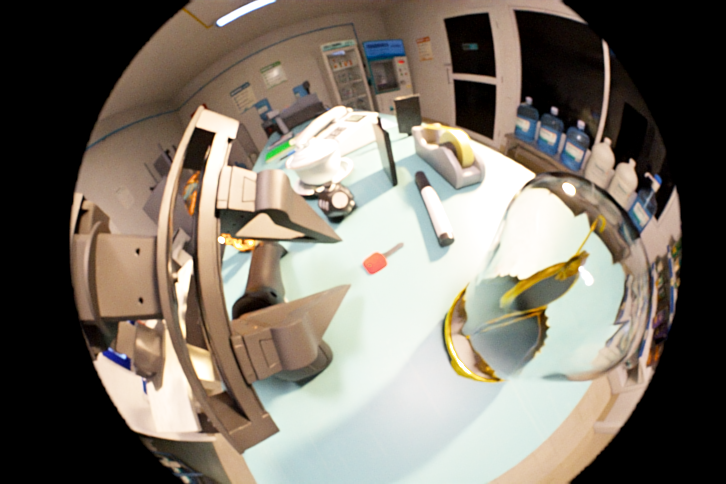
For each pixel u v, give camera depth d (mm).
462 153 205
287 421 99
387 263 186
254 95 1949
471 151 203
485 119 1800
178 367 124
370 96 2440
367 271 187
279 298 123
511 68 889
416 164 296
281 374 106
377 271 182
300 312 74
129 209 492
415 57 1935
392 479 53
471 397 92
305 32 1390
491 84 1306
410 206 232
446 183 247
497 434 61
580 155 693
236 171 55
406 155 324
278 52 1521
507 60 841
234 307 99
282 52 1556
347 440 86
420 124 368
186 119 1390
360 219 237
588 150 675
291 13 779
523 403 70
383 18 1488
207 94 1361
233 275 232
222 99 1635
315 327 78
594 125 451
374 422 96
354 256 202
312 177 271
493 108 1556
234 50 1018
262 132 2554
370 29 1701
